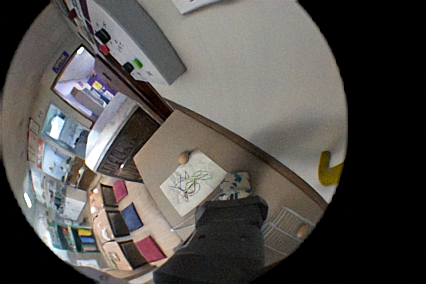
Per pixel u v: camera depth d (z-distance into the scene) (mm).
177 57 176
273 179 181
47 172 1146
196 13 69
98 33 120
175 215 284
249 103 143
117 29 102
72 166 1777
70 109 1404
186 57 168
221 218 79
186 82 259
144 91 1284
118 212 1202
